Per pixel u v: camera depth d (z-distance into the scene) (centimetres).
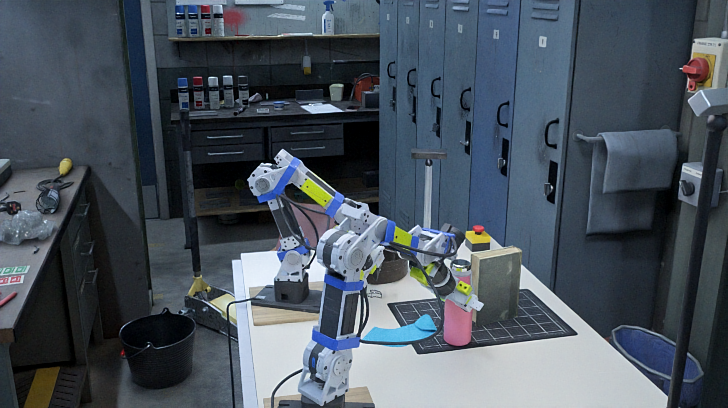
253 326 190.5
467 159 319.6
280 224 192.6
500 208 289.5
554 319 193.6
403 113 407.7
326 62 520.9
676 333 197.3
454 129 332.3
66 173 302.5
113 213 330.6
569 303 258.0
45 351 288.2
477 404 155.1
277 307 197.9
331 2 496.1
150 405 293.5
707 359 186.3
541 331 186.9
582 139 238.9
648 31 233.0
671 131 236.0
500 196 288.6
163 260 446.9
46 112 310.1
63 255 274.5
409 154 402.6
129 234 335.5
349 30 513.4
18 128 309.2
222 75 504.6
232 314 347.8
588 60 230.6
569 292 256.5
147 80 492.0
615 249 256.0
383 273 215.6
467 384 162.8
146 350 294.3
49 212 254.3
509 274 189.4
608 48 231.2
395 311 198.4
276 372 168.0
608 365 170.8
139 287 344.4
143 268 342.1
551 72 241.2
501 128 282.8
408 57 390.9
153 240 481.6
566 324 190.7
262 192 190.0
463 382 163.6
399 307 200.9
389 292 211.2
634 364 186.8
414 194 399.3
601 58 231.6
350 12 509.7
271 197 190.3
